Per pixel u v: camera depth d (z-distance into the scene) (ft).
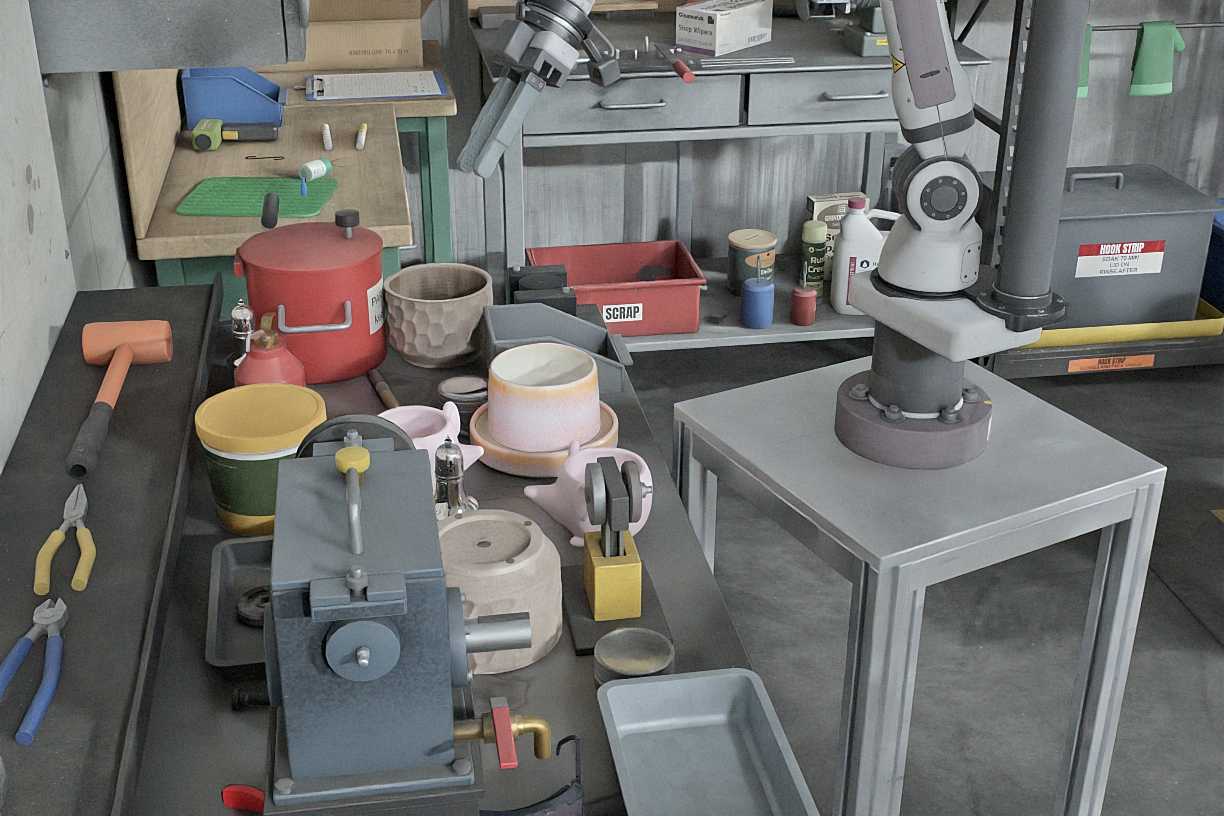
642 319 12.243
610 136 11.242
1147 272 12.797
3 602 4.260
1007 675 9.211
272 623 3.130
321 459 3.570
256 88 10.482
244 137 9.796
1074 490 5.068
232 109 10.074
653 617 4.514
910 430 5.142
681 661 4.367
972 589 10.086
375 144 9.815
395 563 3.151
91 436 4.993
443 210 11.315
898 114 4.885
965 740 8.642
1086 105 14.875
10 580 4.364
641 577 4.716
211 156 9.548
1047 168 4.684
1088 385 13.036
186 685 4.250
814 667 9.276
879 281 5.153
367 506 3.368
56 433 5.218
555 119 11.105
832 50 11.669
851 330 12.478
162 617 4.214
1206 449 11.954
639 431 5.708
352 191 8.907
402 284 6.343
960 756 8.513
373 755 3.317
